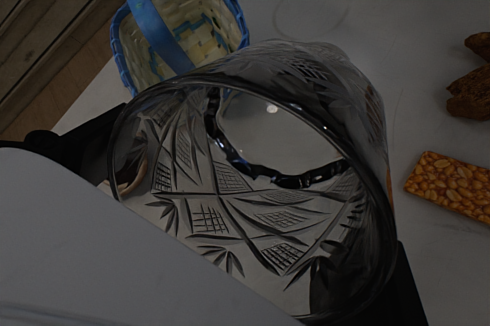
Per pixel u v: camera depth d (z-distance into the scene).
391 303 0.071
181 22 0.483
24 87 2.015
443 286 0.269
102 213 0.057
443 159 0.280
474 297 0.257
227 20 0.386
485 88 0.266
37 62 1.906
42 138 0.099
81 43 1.933
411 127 0.310
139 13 0.262
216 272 0.052
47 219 0.054
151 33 0.256
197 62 0.478
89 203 0.059
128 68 0.422
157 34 0.256
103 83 0.593
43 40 1.933
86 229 0.053
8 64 2.117
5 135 2.218
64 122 0.631
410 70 0.322
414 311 0.069
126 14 0.459
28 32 2.060
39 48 1.936
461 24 0.308
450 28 0.312
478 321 0.253
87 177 0.112
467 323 0.256
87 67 1.877
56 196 0.059
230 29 0.379
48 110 1.994
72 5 1.846
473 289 0.259
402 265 0.080
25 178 0.061
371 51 0.347
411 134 0.308
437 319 0.266
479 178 0.264
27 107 2.147
